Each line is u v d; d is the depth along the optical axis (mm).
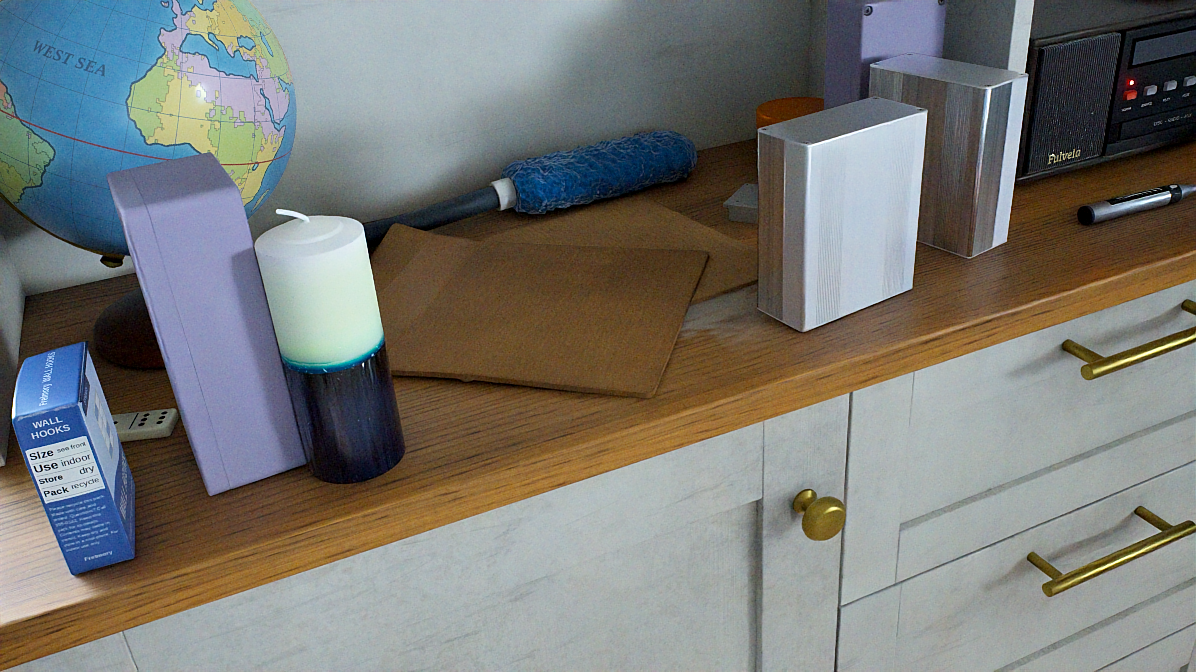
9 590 523
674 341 700
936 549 819
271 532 551
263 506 572
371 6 875
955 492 812
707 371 670
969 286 752
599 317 731
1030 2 817
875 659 846
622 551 685
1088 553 918
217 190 519
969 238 786
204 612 560
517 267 820
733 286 770
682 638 746
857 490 748
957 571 844
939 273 775
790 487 717
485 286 792
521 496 602
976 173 761
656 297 753
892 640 845
